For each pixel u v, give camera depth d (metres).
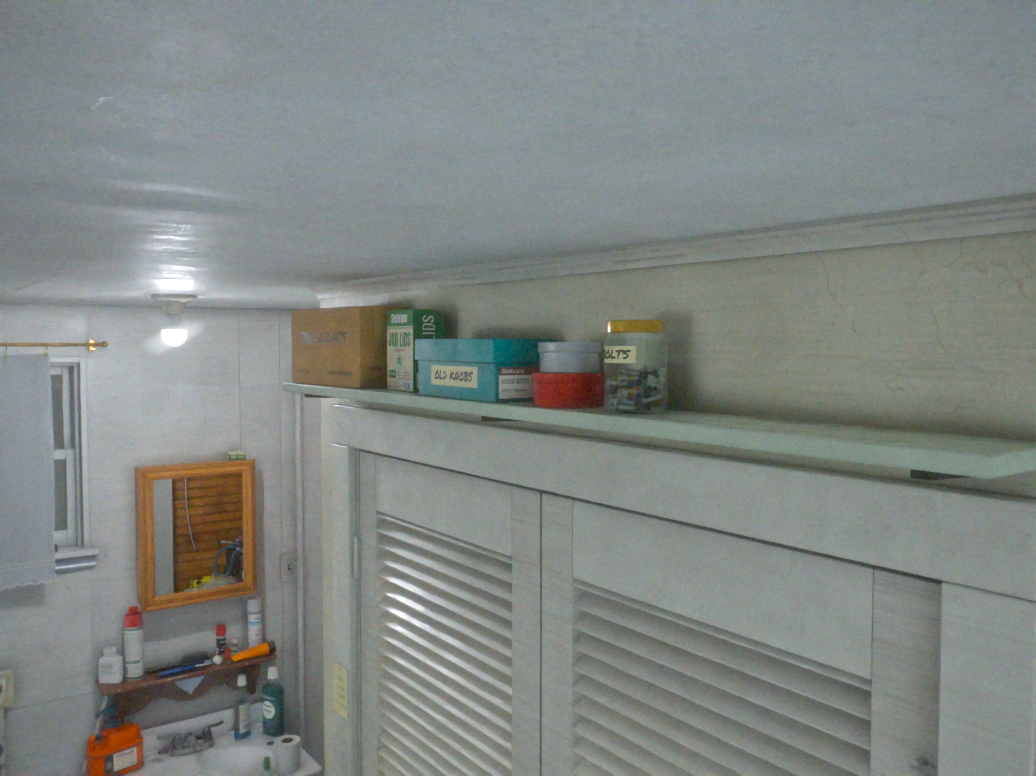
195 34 0.359
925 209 0.816
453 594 1.579
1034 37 0.362
